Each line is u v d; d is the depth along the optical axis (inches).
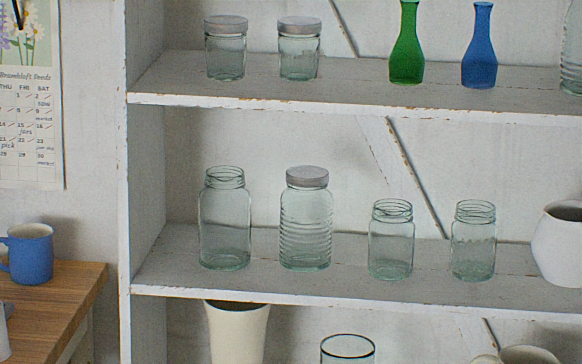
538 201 102.89
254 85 92.73
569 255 93.99
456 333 107.07
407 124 102.20
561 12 98.23
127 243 93.99
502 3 98.52
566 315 91.97
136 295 97.26
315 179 95.51
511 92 92.39
